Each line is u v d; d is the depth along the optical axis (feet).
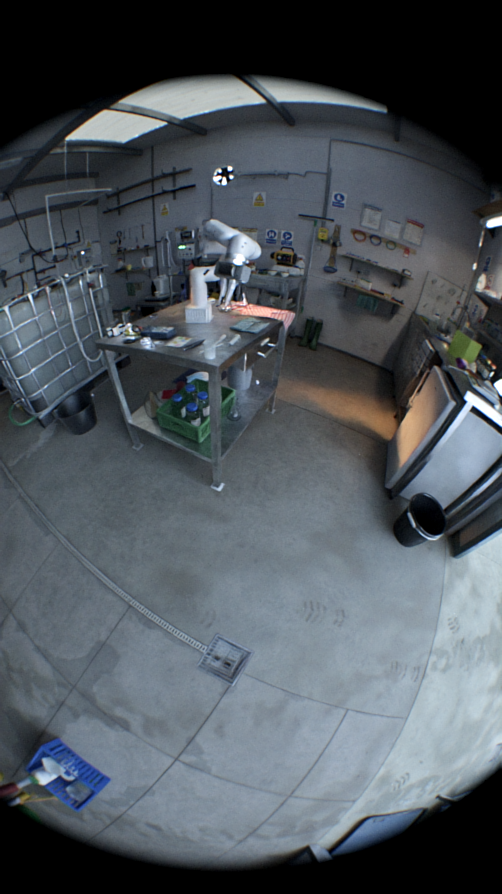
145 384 6.827
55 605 3.065
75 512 4.194
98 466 4.900
